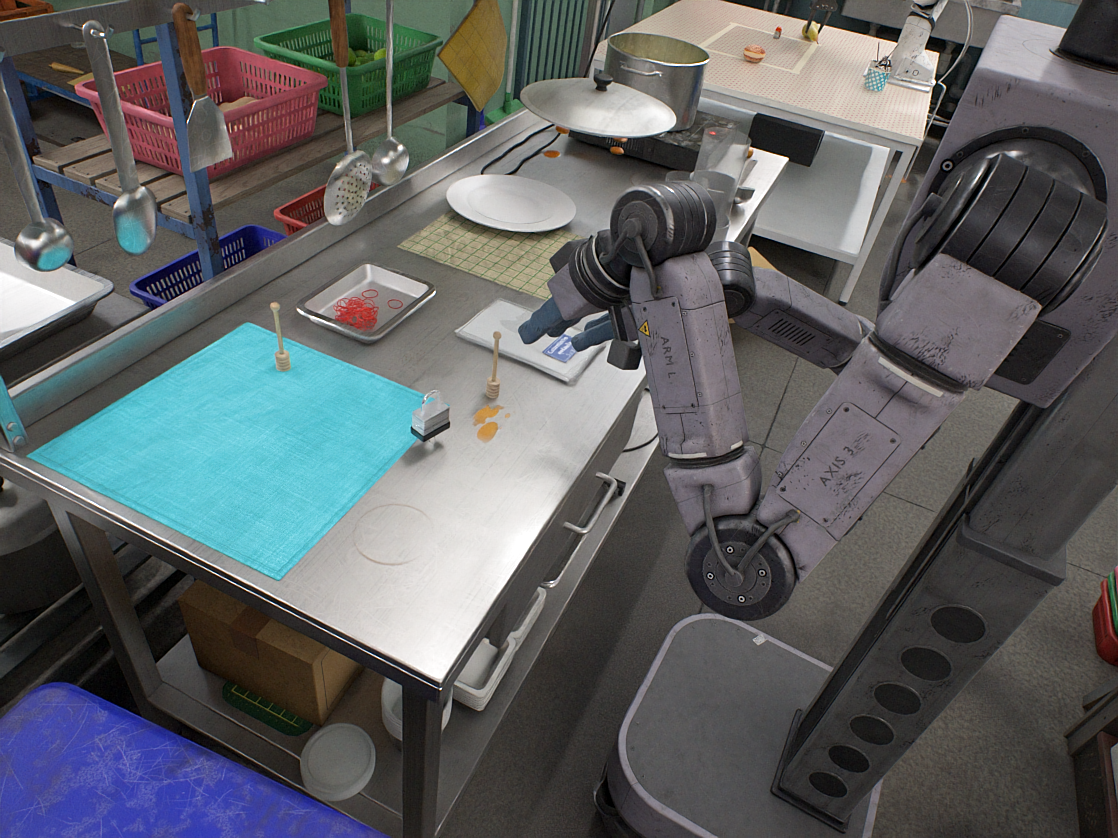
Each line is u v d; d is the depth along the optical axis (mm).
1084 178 551
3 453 917
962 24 4526
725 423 664
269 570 841
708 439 660
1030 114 574
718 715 1382
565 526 1066
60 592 1393
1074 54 635
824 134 4098
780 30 3537
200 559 842
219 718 1296
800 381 2694
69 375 980
